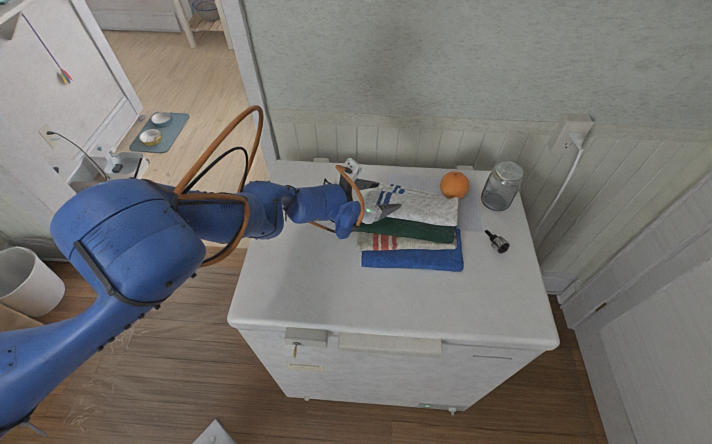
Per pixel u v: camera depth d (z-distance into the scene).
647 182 1.144
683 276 1.076
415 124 1.027
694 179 1.044
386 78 0.923
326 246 0.893
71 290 1.734
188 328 1.621
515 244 0.898
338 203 0.715
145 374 1.501
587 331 1.509
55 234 0.292
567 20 0.783
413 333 0.764
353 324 0.772
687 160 1.060
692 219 1.024
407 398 1.277
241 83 2.815
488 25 0.803
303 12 0.809
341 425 1.389
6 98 1.666
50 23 1.864
